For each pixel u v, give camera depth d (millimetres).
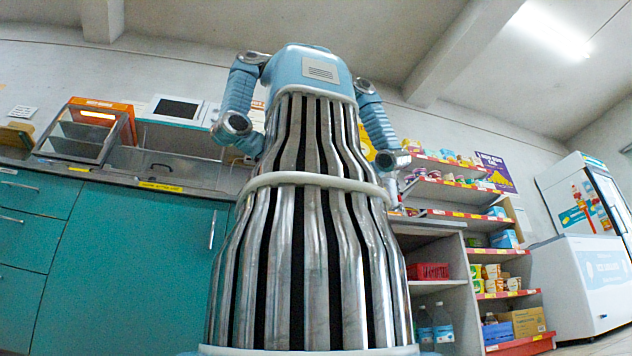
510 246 1914
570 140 3969
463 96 3343
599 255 1682
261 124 2249
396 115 2879
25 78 1796
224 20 2481
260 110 2336
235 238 490
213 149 1778
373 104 1043
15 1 1915
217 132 810
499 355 1290
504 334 1382
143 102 2033
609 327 1308
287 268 415
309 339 351
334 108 749
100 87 1988
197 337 825
